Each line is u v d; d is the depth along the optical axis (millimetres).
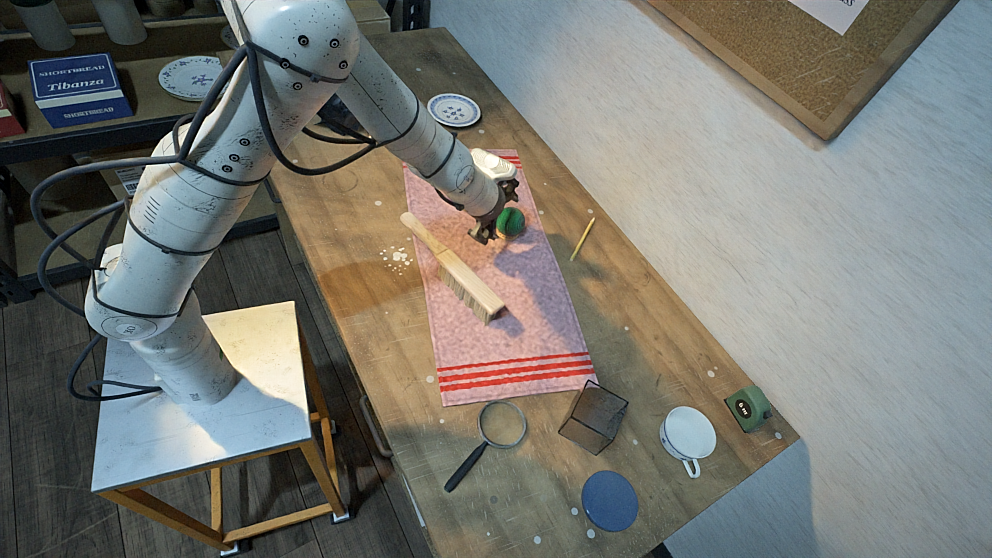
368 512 1470
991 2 531
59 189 1779
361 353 848
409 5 1541
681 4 812
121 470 738
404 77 1349
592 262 1066
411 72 1369
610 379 903
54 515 1335
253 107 392
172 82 1518
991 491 683
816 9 647
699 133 900
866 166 685
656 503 784
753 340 947
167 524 946
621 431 846
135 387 805
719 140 869
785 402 930
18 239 1689
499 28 1334
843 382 817
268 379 857
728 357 978
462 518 722
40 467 1394
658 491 796
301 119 427
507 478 767
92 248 1717
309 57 370
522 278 1000
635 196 1095
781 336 891
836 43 641
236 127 404
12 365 1541
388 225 1028
